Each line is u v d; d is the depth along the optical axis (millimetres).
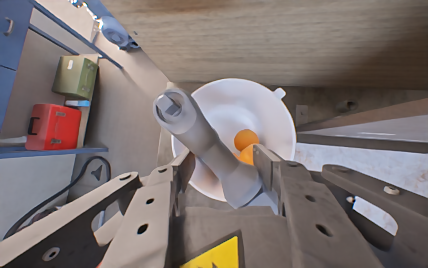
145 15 175
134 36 214
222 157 84
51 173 1143
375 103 290
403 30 164
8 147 861
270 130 229
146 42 225
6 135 891
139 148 1251
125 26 196
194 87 346
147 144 1246
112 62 1267
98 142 1311
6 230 923
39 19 999
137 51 1382
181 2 154
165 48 236
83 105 1087
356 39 183
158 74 1320
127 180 55
